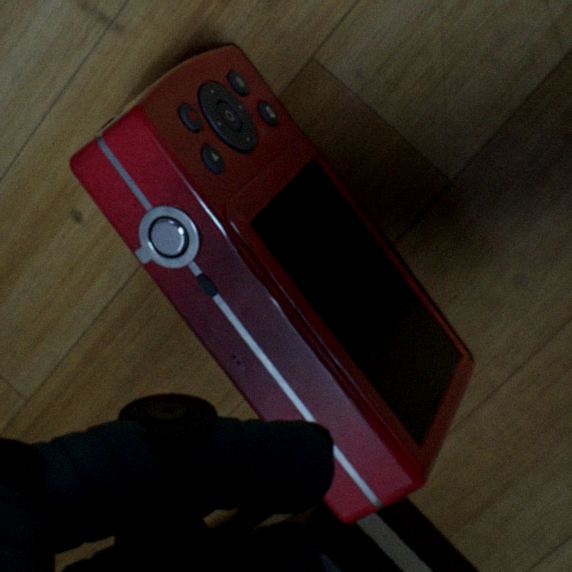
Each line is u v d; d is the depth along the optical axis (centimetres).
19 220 31.9
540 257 27.6
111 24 29.7
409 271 28.7
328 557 26.5
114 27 29.7
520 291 27.9
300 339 23.8
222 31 28.8
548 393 28.3
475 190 27.7
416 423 24.8
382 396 24.4
